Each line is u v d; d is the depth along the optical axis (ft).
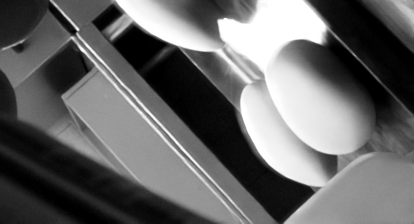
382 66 1.478
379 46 1.499
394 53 1.506
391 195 0.734
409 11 1.406
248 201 6.432
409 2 1.120
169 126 6.483
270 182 8.906
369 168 0.789
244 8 2.062
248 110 2.199
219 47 2.232
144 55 9.031
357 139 1.715
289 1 1.779
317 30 1.772
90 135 8.412
